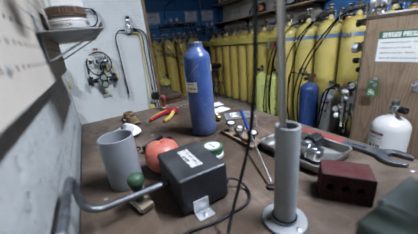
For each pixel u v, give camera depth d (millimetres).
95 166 567
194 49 593
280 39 234
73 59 1992
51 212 265
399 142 1174
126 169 438
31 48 288
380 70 1306
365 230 146
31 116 295
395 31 1198
